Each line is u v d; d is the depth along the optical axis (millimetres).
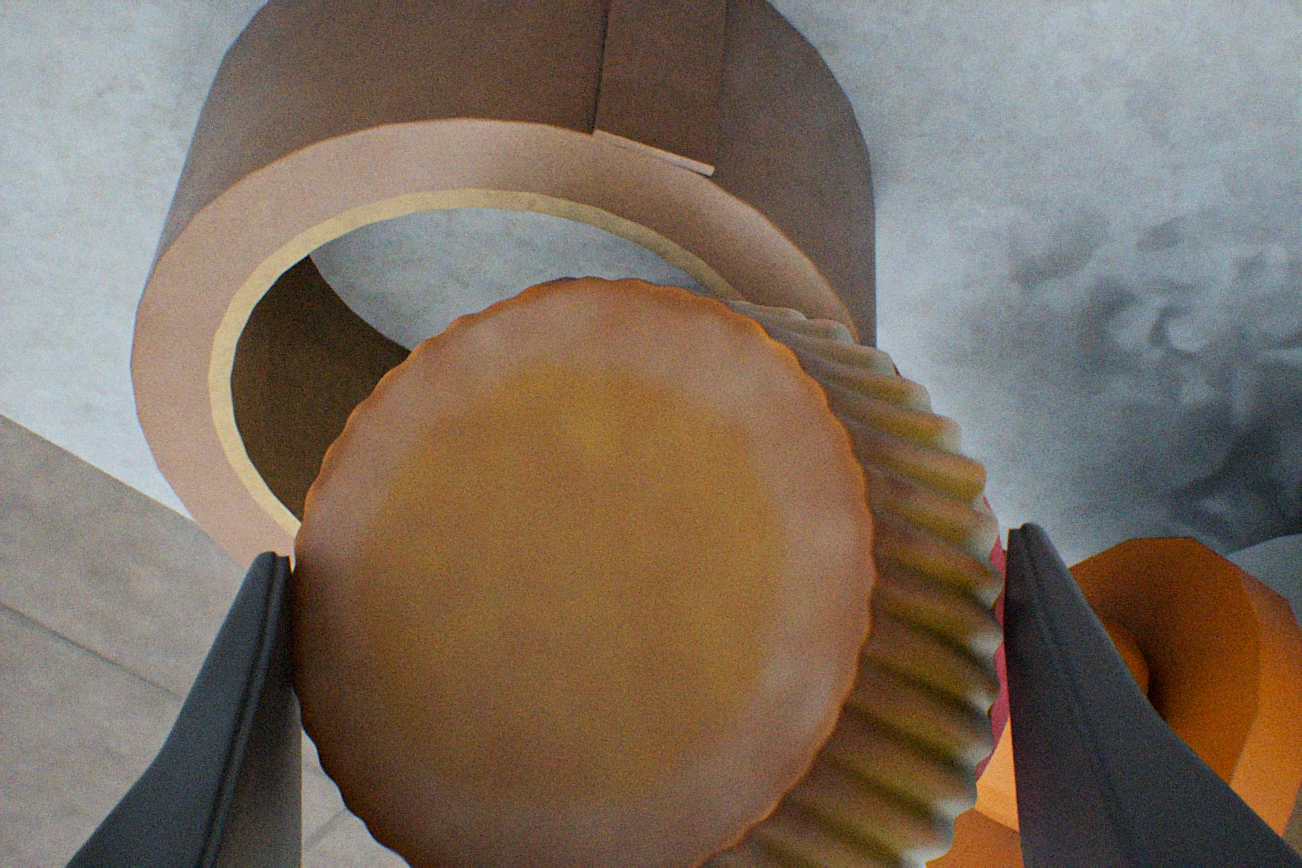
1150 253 369
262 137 312
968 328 382
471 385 214
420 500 213
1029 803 212
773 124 322
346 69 314
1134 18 339
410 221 373
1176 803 183
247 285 320
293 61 323
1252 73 345
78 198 374
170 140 365
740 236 309
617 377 209
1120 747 189
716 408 205
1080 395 390
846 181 336
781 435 202
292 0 337
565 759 202
